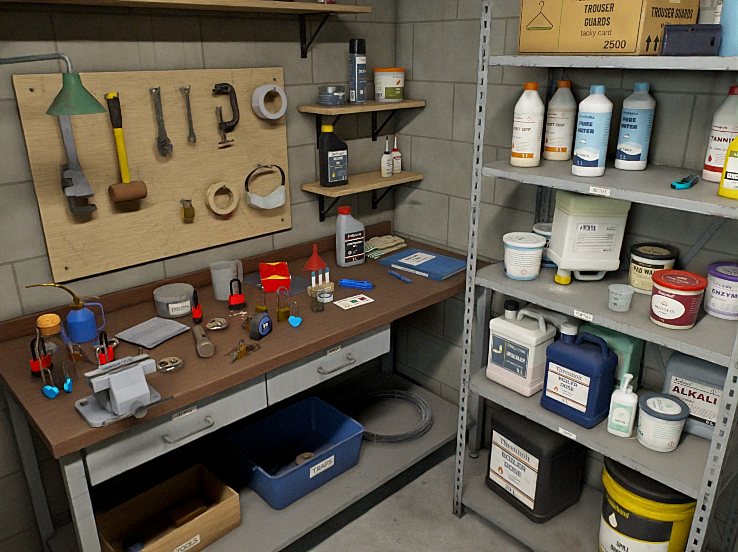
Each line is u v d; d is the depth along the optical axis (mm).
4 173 1674
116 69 1804
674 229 1884
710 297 1669
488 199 2380
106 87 1778
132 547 1878
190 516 2029
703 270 1850
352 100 2319
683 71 1755
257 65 2119
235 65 2062
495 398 2044
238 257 2272
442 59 2377
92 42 1740
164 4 1698
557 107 1881
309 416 2493
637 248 1847
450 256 2475
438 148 2504
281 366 1736
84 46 1729
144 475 2237
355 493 2172
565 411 1895
